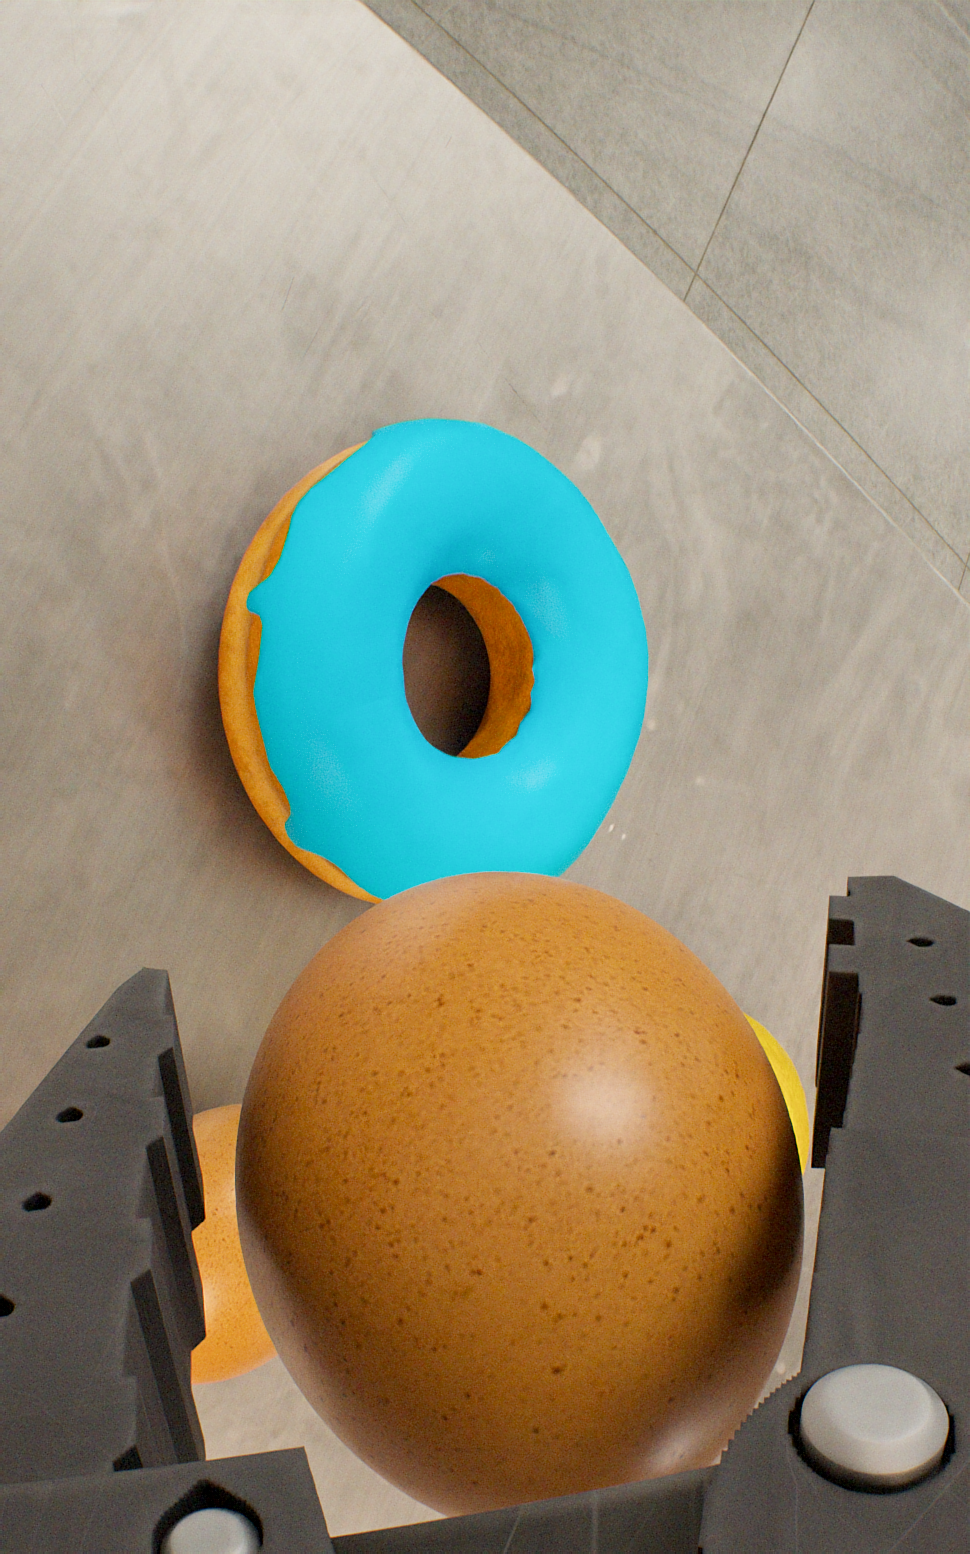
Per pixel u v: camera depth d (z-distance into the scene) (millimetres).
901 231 1764
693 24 1504
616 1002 100
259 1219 101
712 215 1539
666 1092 96
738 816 370
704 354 352
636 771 346
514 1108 93
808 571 382
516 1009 98
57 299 246
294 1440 297
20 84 236
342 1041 100
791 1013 390
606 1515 57
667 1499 58
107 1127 91
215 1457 285
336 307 284
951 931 111
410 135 292
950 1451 51
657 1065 97
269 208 272
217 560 272
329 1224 95
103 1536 52
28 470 247
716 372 355
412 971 102
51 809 255
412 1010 99
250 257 271
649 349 340
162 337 261
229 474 272
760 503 368
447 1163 92
